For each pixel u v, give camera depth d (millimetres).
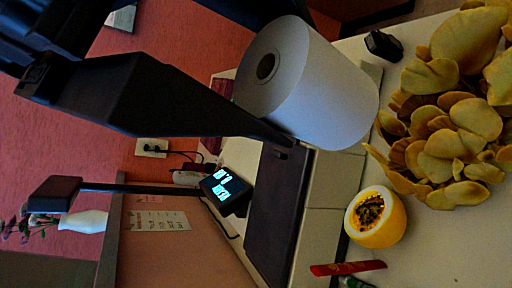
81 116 74
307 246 328
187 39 1110
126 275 508
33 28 58
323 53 104
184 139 1155
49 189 422
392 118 265
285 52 108
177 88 75
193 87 78
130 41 1018
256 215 397
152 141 1065
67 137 967
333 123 118
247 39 1227
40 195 395
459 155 215
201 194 597
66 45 60
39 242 968
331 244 346
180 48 1102
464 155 213
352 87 116
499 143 212
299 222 320
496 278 222
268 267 347
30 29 62
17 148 907
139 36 1029
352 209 320
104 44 982
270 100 106
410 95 258
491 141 210
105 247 516
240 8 125
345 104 115
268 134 108
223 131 90
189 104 78
